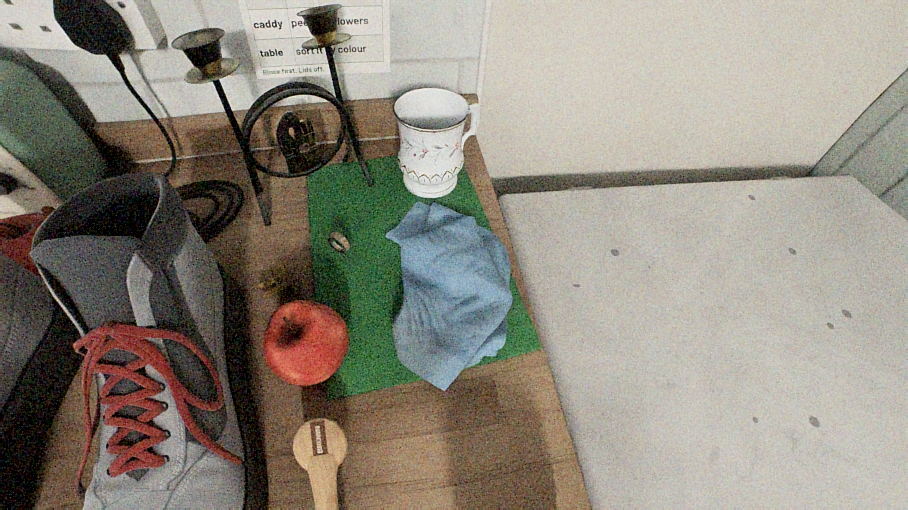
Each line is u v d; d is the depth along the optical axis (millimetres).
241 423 304
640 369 447
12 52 418
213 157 538
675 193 638
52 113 412
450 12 481
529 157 685
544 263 530
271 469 312
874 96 710
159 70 457
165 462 243
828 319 505
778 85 649
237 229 463
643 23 530
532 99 599
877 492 375
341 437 302
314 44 390
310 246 456
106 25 368
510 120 621
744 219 615
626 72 587
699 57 584
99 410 260
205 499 244
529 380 379
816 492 371
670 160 747
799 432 408
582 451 391
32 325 311
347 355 376
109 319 234
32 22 374
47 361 317
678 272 537
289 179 519
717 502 361
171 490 238
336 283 424
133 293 234
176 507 234
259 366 365
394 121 566
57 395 321
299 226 472
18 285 305
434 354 373
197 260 303
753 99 664
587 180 750
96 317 232
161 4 407
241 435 300
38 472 294
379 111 549
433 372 364
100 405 246
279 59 481
